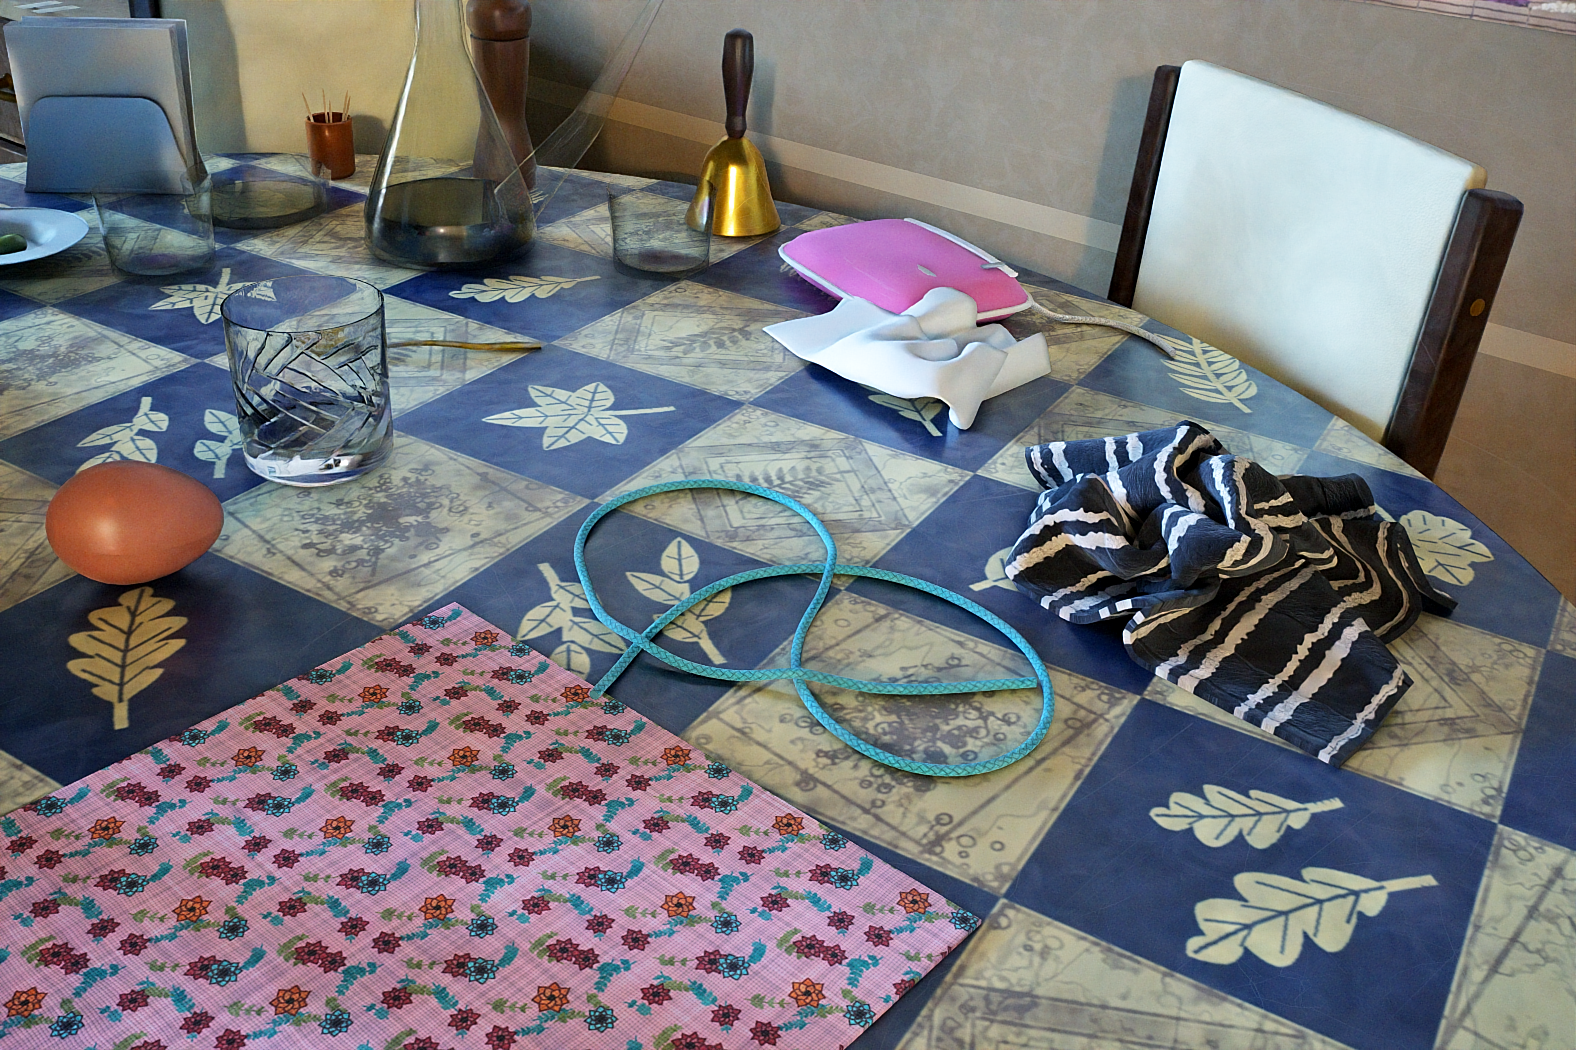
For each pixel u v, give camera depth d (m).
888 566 0.764
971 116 1.459
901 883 0.560
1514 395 1.244
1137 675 0.690
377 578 0.730
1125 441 0.795
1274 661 0.687
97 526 0.675
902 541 0.787
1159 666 0.690
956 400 0.902
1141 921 0.552
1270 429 0.932
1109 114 1.371
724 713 0.650
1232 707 0.666
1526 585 0.780
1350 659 0.684
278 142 1.380
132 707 0.631
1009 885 0.565
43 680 0.644
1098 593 0.743
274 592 0.714
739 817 0.588
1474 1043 0.507
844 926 0.539
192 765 0.598
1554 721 0.674
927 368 0.909
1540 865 0.588
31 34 1.157
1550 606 0.762
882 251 1.081
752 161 1.185
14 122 1.799
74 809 0.571
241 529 0.764
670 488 0.820
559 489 0.817
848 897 0.552
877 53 1.496
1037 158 1.432
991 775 0.622
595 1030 0.492
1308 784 0.626
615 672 0.663
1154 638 0.707
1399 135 0.947
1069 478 0.813
